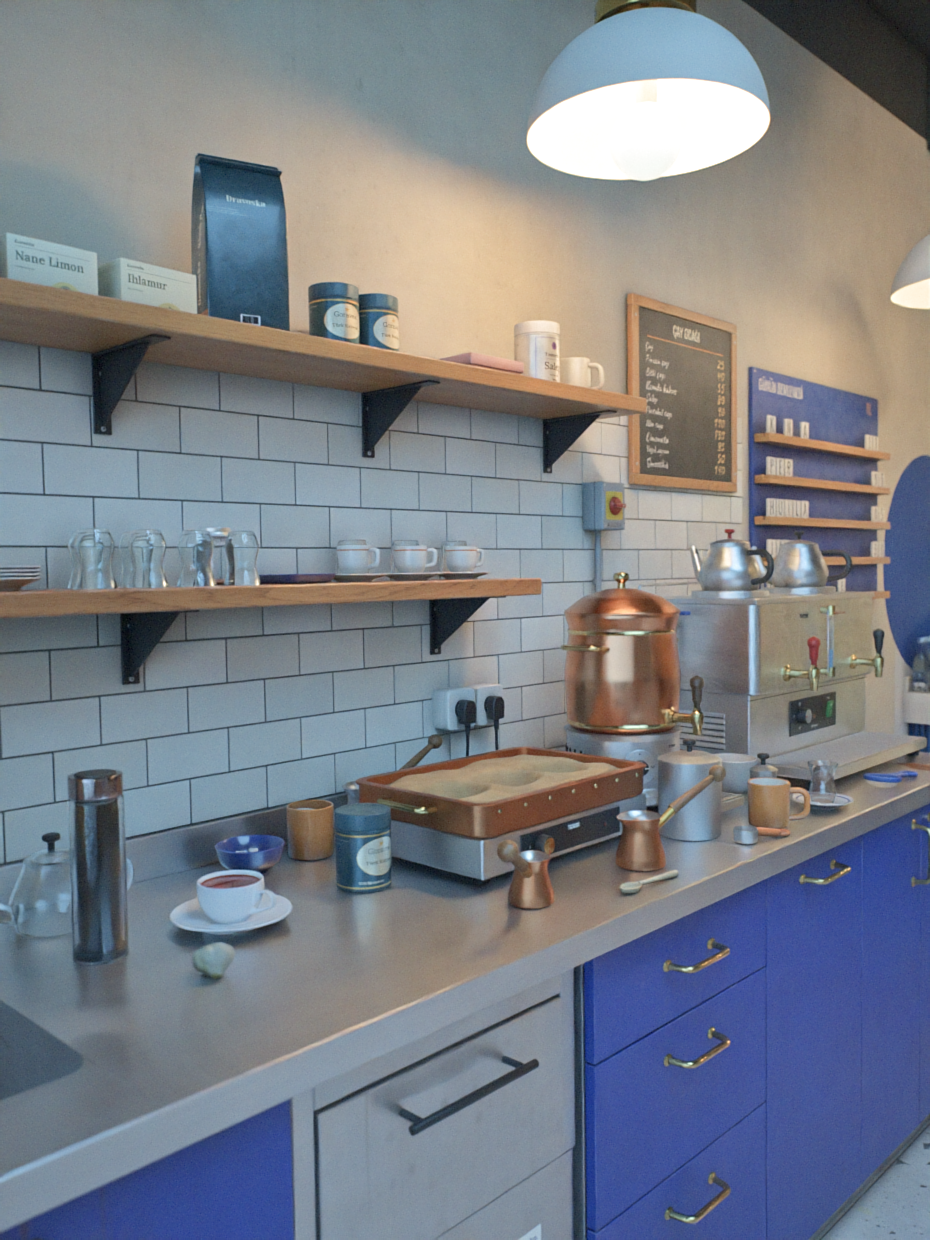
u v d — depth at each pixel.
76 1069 1.051
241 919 1.404
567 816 1.695
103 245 1.570
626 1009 1.519
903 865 2.262
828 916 1.998
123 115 1.588
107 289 1.457
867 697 3.612
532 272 2.283
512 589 1.933
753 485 2.980
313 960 1.283
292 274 1.821
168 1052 1.042
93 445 1.557
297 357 1.598
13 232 1.473
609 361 2.493
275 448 1.792
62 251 1.376
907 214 3.768
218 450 1.712
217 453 1.710
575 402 2.075
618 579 2.107
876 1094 2.184
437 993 1.181
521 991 1.286
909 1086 2.316
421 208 2.039
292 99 1.813
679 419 2.678
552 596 2.344
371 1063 1.193
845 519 3.423
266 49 1.772
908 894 2.286
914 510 3.877
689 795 1.706
